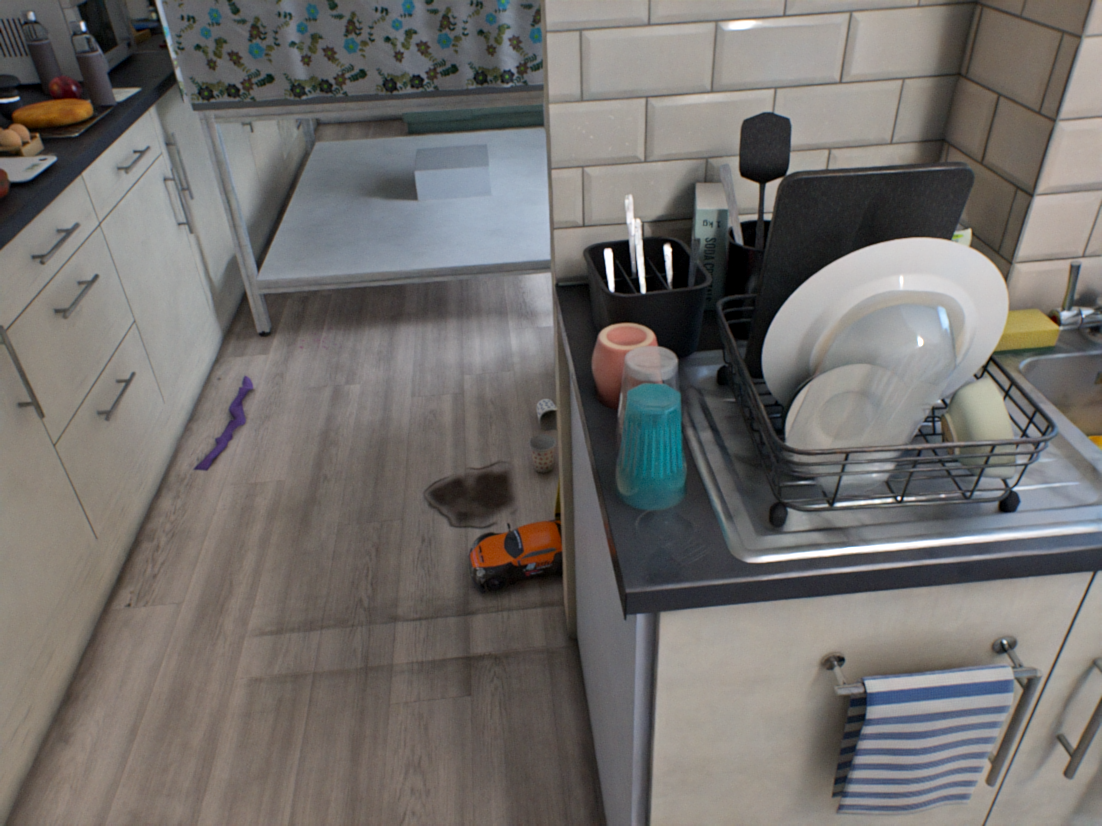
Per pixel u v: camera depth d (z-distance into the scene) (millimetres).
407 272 3154
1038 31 1145
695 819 1177
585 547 1564
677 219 1430
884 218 983
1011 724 1055
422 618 2065
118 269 2369
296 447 2660
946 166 941
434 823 1644
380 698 1882
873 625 983
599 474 1044
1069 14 1083
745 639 976
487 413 2773
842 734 1097
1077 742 1154
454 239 3356
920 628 993
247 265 3085
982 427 913
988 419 911
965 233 1254
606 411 1154
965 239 1258
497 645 1990
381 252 3279
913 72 1329
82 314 2141
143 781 1745
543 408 2668
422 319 3319
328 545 2290
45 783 1752
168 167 2818
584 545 1582
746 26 1267
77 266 2138
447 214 3574
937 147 1400
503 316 3314
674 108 1322
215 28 2631
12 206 1881
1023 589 971
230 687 1924
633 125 1331
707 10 1248
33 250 1942
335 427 2741
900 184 951
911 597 961
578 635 1952
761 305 1068
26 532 1816
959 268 900
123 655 2012
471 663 1950
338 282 3162
